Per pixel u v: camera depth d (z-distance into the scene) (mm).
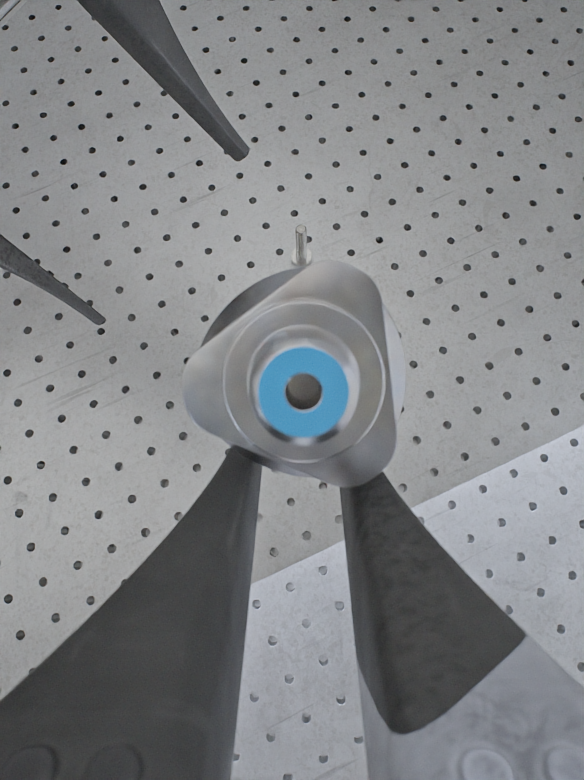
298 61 485
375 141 464
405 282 433
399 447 402
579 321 424
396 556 73
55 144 467
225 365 75
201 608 64
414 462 399
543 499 392
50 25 497
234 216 449
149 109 475
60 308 431
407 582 68
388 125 468
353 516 87
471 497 393
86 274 438
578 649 368
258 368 60
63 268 439
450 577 69
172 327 426
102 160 463
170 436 406
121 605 64
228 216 449
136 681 54
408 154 461
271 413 60
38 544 389
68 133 470
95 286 435
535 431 404
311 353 60
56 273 438
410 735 50
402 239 442
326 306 74
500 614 63
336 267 79
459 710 51
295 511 392
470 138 464
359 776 352
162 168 460
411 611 63
